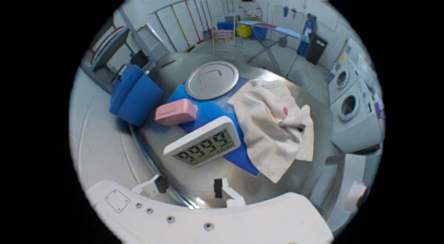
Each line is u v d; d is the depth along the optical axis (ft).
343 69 1.830
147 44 3.302
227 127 0.560
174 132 0.980
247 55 5.704
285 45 5.640
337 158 0.683
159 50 4.386
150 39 3.213
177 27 4.055
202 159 0.731
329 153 2.735
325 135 0.704
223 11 5.345
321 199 1.965
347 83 1.732
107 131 0.533
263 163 0.735
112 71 1.040
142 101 0.954
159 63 1.793
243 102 0.942
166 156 0.527
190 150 0.588
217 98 1.037
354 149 1.491
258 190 0.670
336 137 2.439
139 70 0.700
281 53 5.541
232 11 4.989
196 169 0.810
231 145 0.744
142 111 1.019
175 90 1.223
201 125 0.950
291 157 0.699
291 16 2.822
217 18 5.750
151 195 0.204
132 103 0.821
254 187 0.687
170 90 1.247
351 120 1.447
